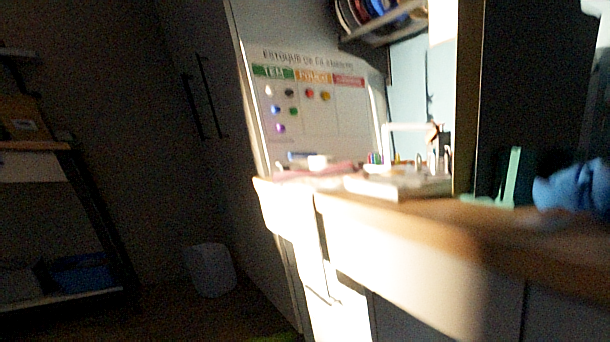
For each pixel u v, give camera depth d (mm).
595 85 736
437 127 946
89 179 1986
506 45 431
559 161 563
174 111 2152
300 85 982
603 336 278
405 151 1453
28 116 1573
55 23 1776
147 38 1988
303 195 685
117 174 2082
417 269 463
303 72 976
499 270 337
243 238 1973
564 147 587
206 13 1207
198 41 1419
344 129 1101
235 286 2233
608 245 307
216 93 1451
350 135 1120
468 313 406
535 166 491
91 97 1926
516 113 485
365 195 621
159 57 2040
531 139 525
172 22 1706
